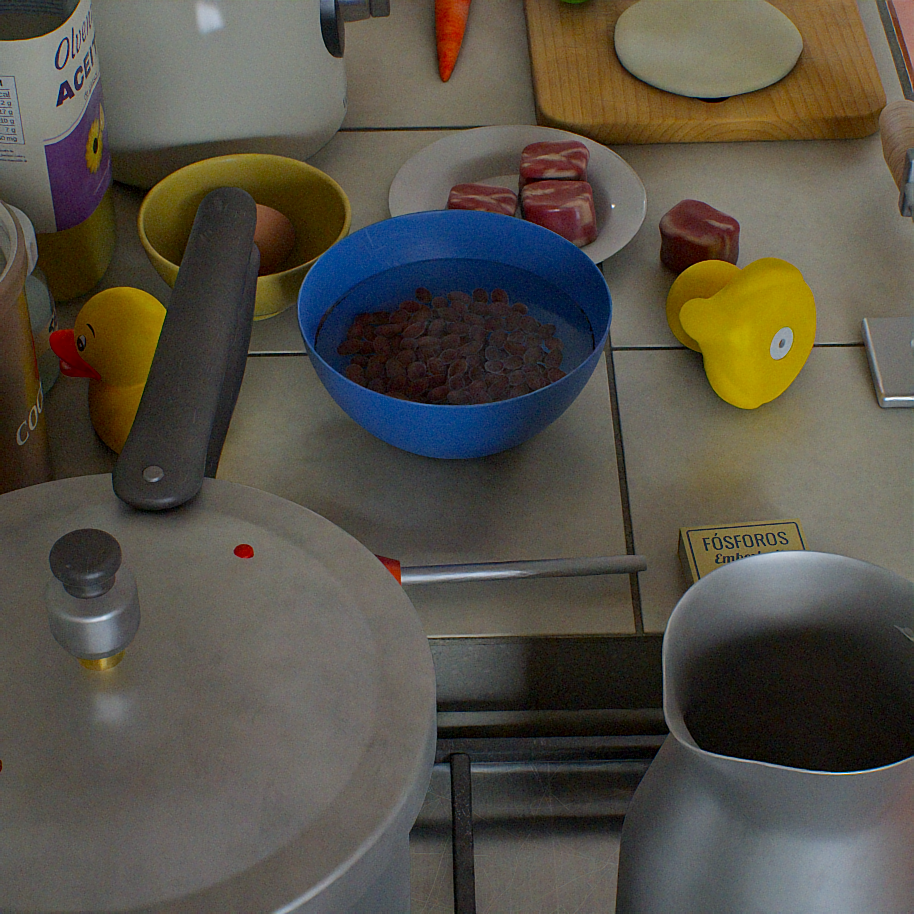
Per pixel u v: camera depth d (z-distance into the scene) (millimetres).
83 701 781
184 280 966
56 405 1136
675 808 835
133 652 796
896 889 824
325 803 770
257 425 1125
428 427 1045
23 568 833
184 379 917
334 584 846
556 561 1033
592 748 1011
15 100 1106
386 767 783
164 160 1238
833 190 1270
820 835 801
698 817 824
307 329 1097
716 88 1304
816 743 928
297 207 1211
